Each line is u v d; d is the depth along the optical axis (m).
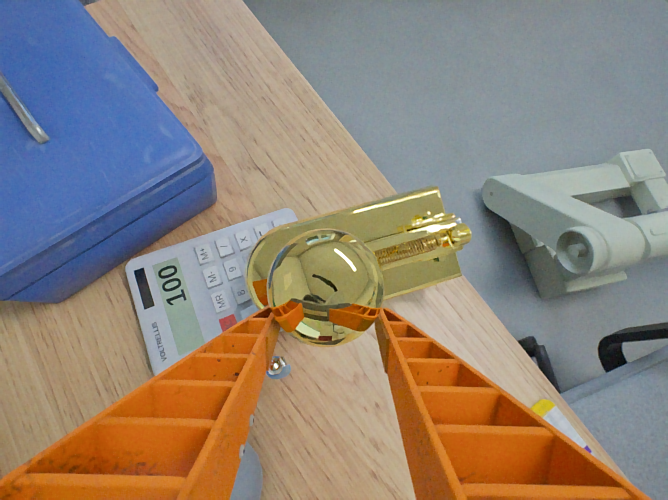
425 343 0.124
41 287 0.242
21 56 0.261
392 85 1.364
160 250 0.284
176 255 0.284
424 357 0.125
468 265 1.125
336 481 0.254
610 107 1.424
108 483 0.061
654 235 0.759
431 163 1.251
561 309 1.100
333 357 0.284
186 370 0.105
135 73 0.270
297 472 0.254
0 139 0.235
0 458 0.241
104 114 0.249
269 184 0.334
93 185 0.230
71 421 0.252
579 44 1.541
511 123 1.349
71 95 0.252
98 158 0.237
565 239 0.836
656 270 1.178
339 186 0.340
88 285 0.287
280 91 0.374
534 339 1.011
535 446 0.077
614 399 0.565
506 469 0.078
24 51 0.262
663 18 1.657
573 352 1.055
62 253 0.230
